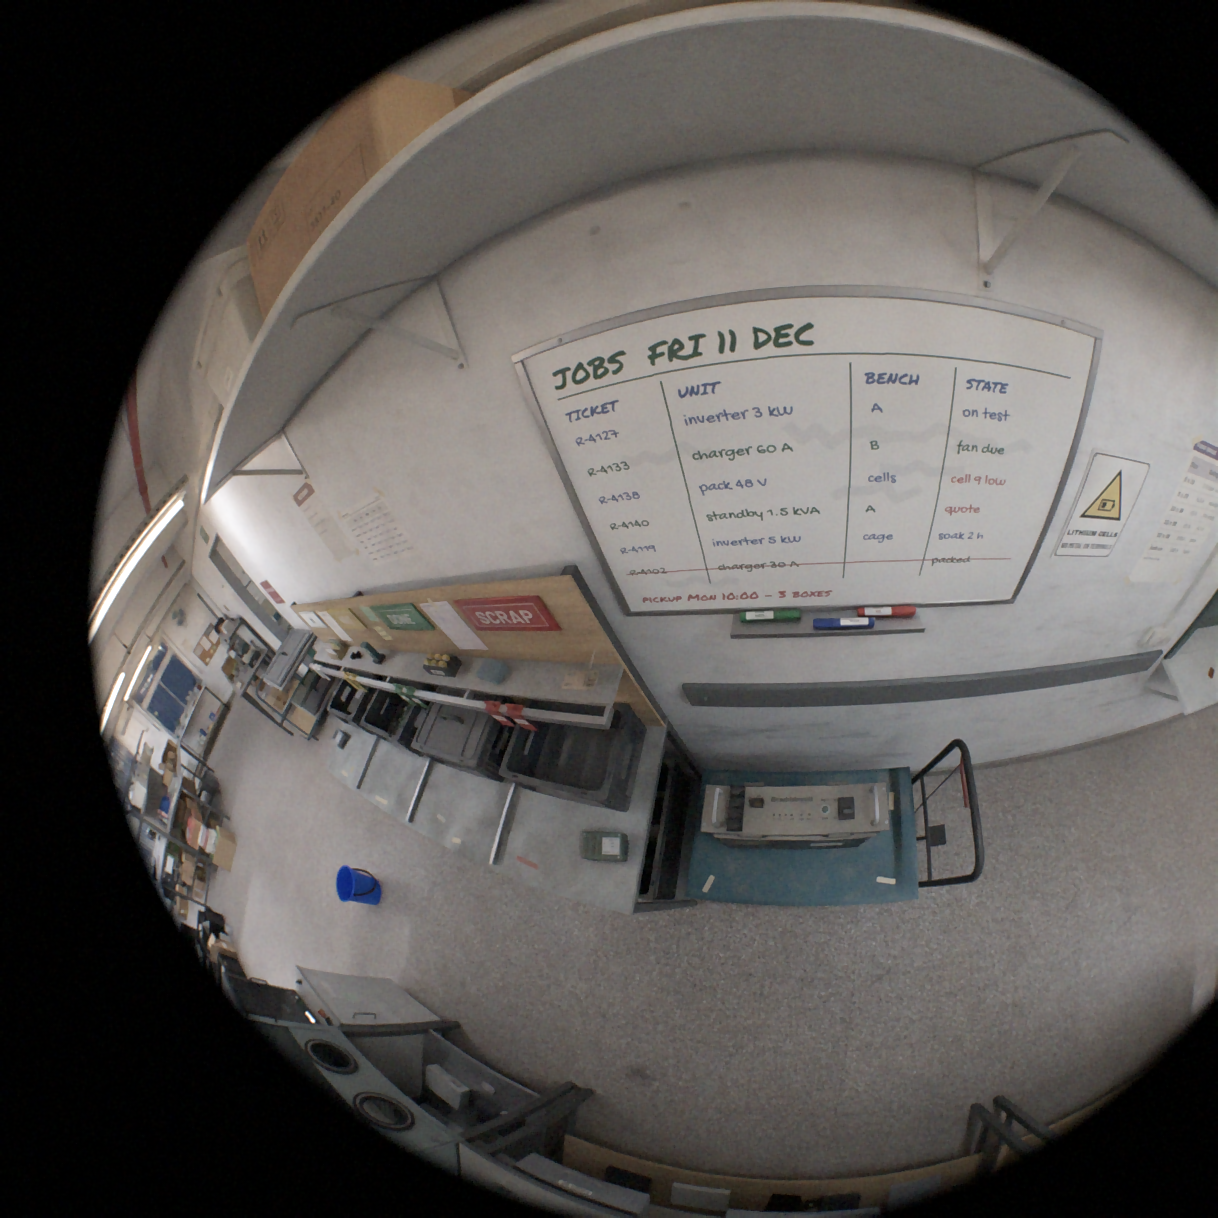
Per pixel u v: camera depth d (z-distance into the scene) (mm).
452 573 828
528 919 1332
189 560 1152
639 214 288
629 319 390
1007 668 887
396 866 1477
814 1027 870
